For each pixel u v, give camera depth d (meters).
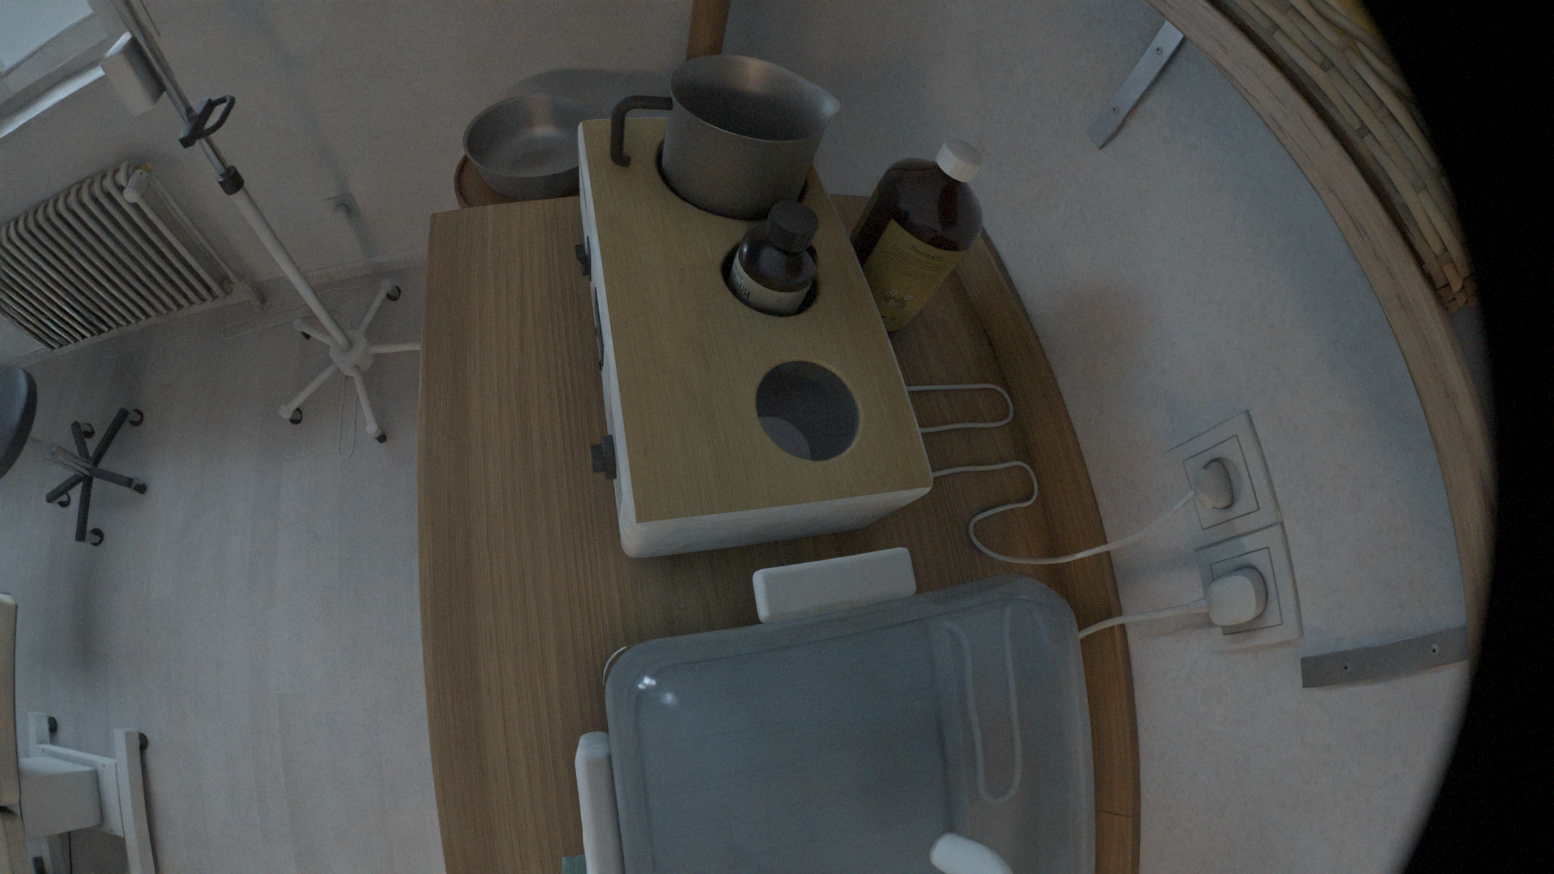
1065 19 0.279
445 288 0.512
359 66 0.939
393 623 1.268
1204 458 0.259
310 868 1.047
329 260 1.527
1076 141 0.329
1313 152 0.065
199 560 1.299
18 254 0.937
